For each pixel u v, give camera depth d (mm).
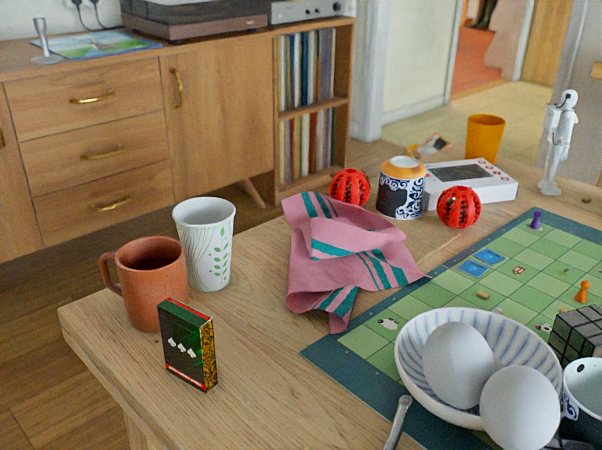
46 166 1776
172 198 2153
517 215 966
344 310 701
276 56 2263
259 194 2652
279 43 2332
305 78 2509
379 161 3079
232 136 2239
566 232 913
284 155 2596
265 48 2188
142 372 628
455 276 798
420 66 3643
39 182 1780
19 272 2103
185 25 1926
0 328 1828
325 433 560
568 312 639
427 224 925
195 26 1953
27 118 1683
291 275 776
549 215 963
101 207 1961
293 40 2373
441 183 993
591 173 2432
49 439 1456
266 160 2415
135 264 705
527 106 3988
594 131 2365
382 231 845
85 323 699
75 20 2092
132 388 607
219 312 723
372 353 658
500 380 471
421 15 3457
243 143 2292
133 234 2358
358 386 612
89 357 691
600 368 536
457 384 494
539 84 4497
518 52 4444
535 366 600
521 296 760
